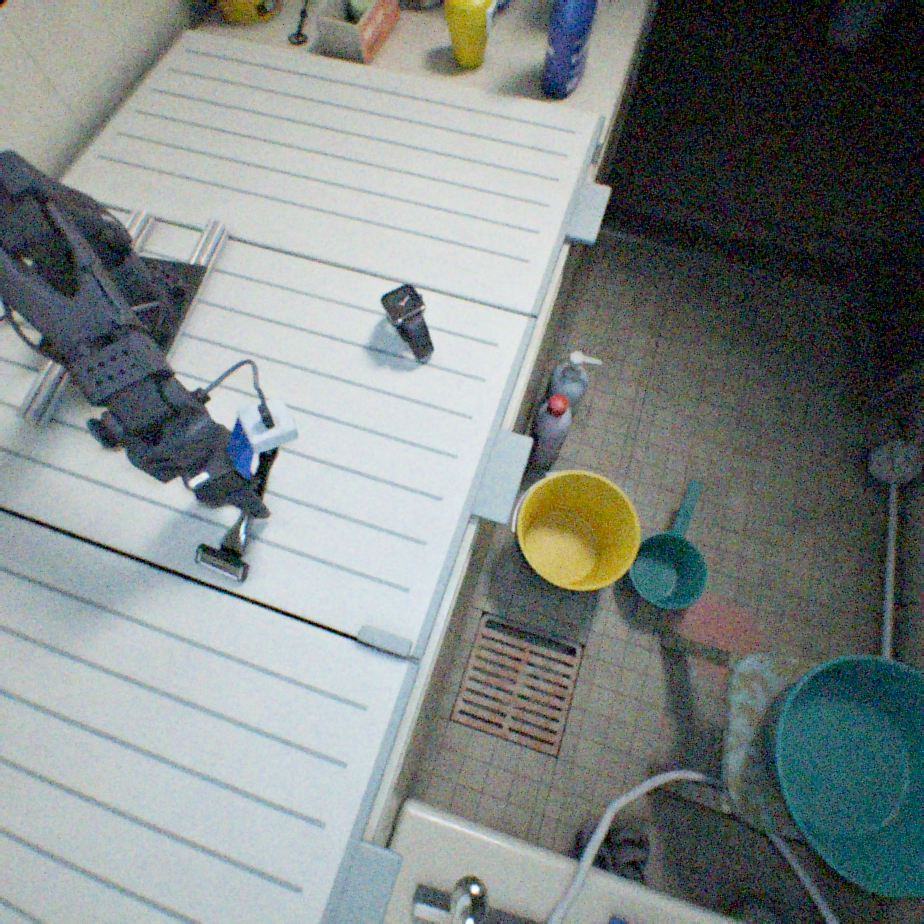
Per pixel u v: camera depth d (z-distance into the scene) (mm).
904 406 1142
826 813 656
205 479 380
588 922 582
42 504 485
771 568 1018
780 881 838
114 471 496
